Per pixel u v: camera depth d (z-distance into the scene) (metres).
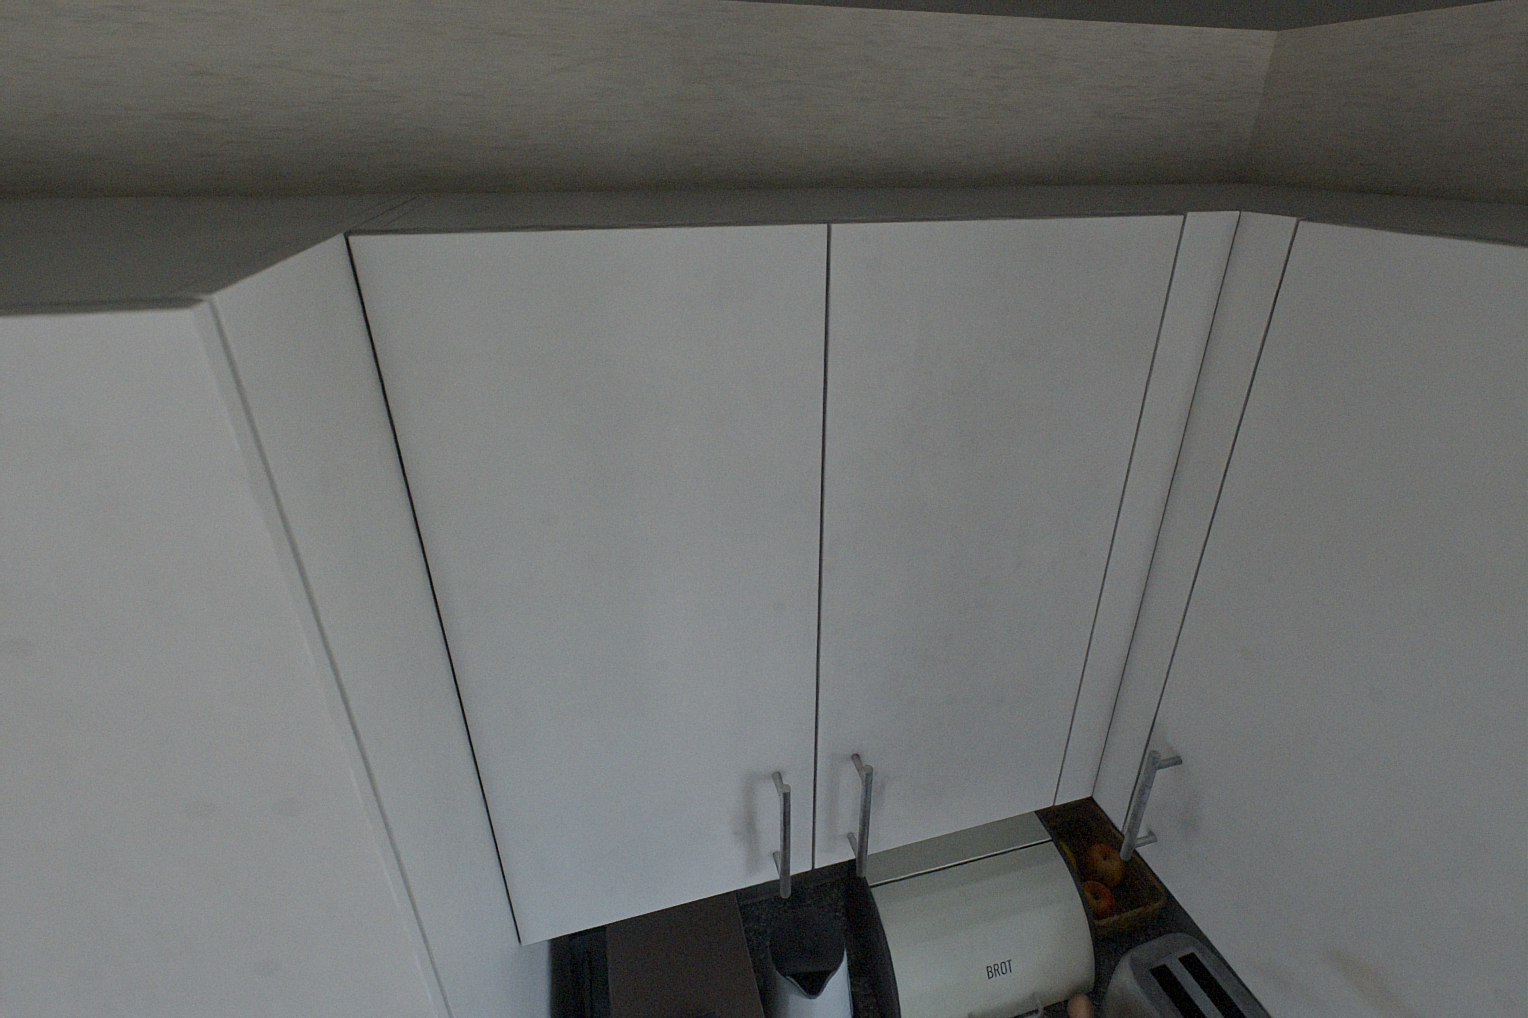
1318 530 0.639
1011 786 0.942
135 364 0.288
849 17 0.841
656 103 0.821
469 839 0.636
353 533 0.436
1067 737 0.933
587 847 0.776
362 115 0.751
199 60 0.697
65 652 0.326
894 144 0.915
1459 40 0.800
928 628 0.784
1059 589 0.816
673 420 0.604
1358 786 0.631
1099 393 0.718
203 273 0.343
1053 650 0.856
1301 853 0.694
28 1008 0.397
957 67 0.898
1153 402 0.742
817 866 0.898
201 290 0.308
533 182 0.820
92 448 0.296
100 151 0.705
